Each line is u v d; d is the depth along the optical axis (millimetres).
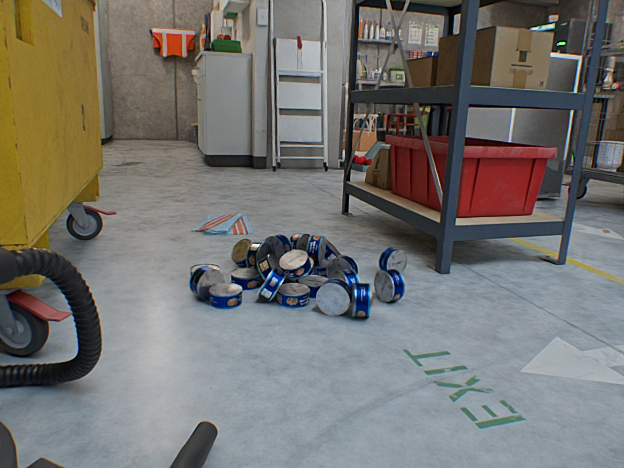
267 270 1324
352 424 778
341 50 3881
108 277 1387
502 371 953
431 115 7232
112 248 1662
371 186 2181
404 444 734
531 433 767
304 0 3698
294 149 3976
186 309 1192
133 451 697
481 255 1736
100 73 5314
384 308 1241
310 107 3763
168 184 3010
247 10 3923
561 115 2794
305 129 3768
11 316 905
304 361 968
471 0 1317
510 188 1609
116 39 6082
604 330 1152
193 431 699
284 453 706
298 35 3753
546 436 760
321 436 746
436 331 1120
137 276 1404
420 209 1708
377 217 2292
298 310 1211
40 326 912
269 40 3699
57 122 1052
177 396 835
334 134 4044
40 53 918
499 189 1597
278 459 693
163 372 908
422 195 1775
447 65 1653
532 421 798
